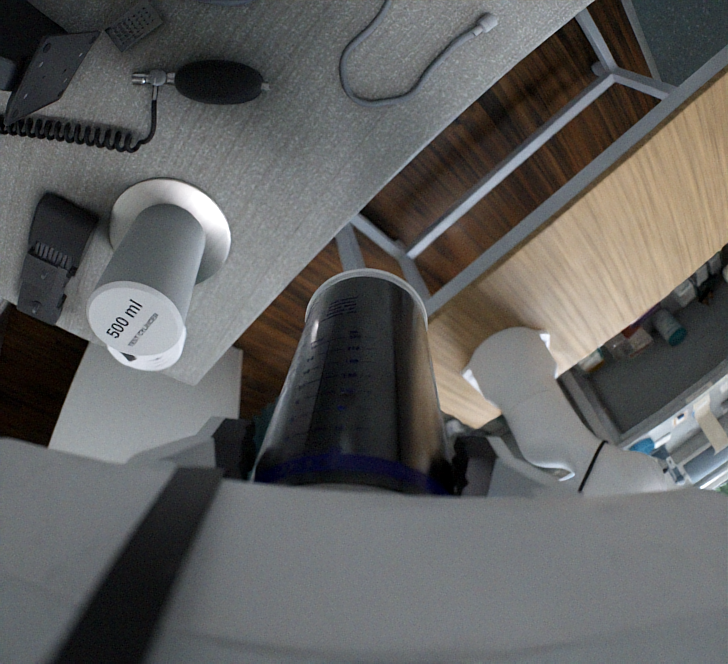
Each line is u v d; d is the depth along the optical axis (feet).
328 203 1.482
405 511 0.236
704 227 1.928
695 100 1.351
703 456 3.775
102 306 1.016
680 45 3.343
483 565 0.192
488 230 5.102
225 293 1.700
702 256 2.103
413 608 0.165
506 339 2.258
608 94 3.847
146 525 0.181
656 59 3.479
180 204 1.363
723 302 4.840
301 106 1.213
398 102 1.228
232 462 0.371
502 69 1.187
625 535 0.208
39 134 1.019
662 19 3.140
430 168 4.388
